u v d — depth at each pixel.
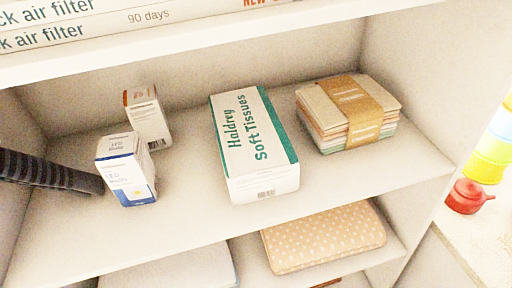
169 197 0.534
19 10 0.234
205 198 0.526
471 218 0.697
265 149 0.500
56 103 0.629
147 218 0.505
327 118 0.541
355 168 0.548
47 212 0.530
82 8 0.246
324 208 0.503
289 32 0.666
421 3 0.297
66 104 0.637
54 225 0.509
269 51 0.684
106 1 0.247
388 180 0.523
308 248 0.718
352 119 0.531
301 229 0.751
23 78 0.244
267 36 0.659
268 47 0.677
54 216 0.522
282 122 0.655
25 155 0.460
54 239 0.490
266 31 0.274
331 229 0.746
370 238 0.729
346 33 0.706
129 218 0.508
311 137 0.611
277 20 0.270
